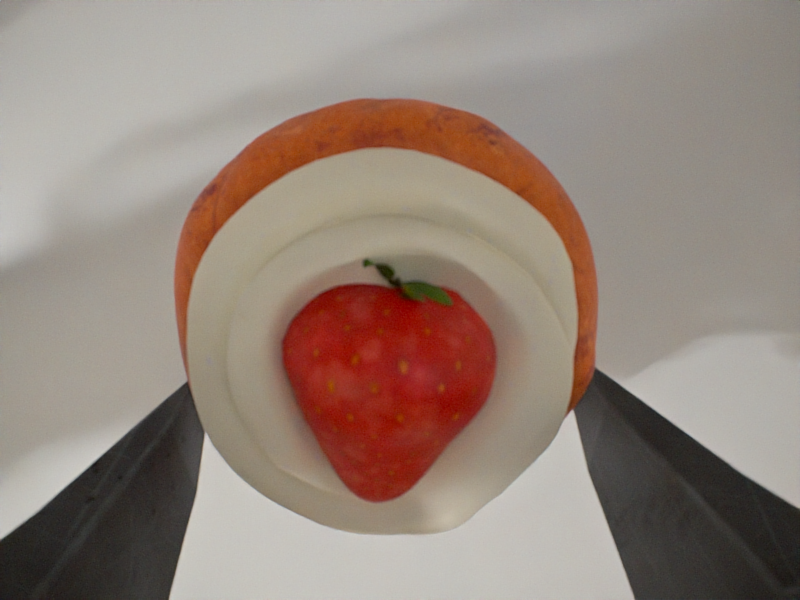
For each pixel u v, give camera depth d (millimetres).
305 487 81
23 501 182
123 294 166
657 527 78
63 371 171
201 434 104
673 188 176
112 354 171
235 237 71
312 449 75
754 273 188
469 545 206
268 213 70
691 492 70
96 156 154
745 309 191
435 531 81
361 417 61
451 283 71
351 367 60
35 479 180
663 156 172
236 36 150
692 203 178
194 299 74
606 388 95
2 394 170
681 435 81
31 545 64
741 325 193
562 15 157
